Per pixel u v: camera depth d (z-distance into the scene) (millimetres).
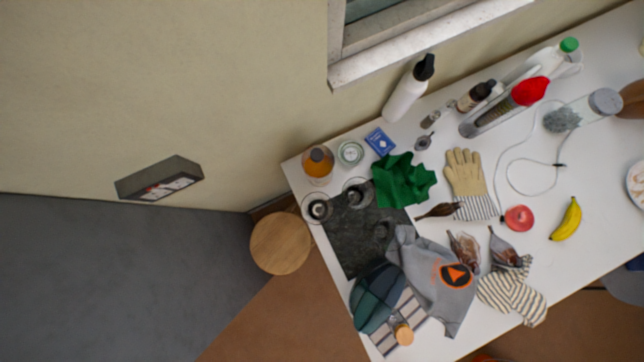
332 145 714
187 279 612
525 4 475
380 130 702
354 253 650
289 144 671
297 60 360
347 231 662
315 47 351
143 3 202
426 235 662
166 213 653
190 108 350
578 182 688
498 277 601
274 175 901
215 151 509
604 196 680
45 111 251
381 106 728
